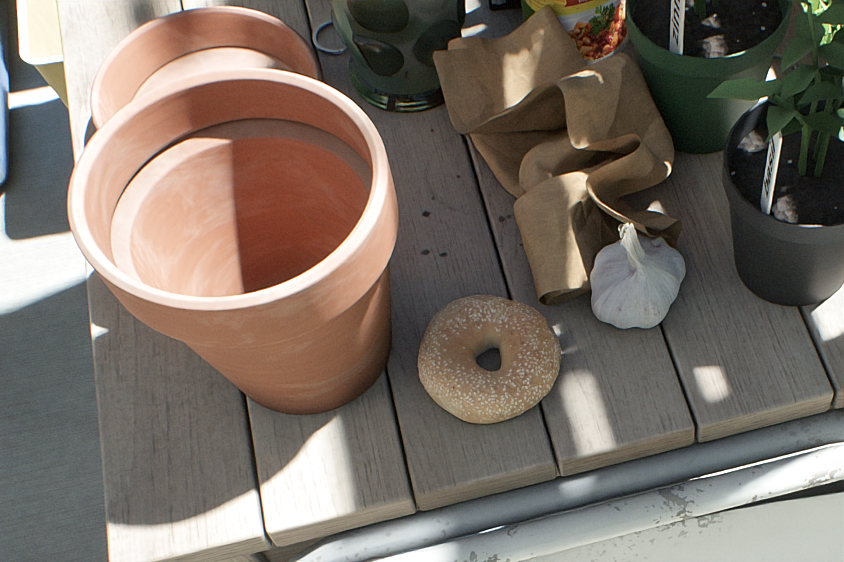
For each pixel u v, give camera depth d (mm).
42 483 1670
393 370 653
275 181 615
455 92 687
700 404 633
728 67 638
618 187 672
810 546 730
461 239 695
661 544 704
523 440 628
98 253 519
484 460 623
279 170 609
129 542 610
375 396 646
